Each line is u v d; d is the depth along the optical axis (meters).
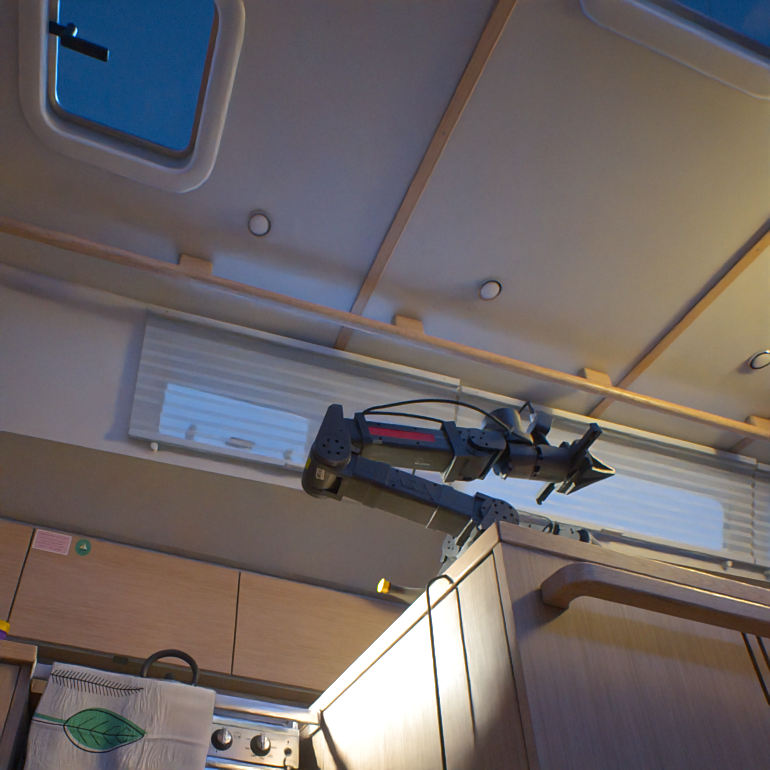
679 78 1.314
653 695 0.770
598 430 1.010
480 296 1.724
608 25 1.242
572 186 1.493
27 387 1.697
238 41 1.292
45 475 1.789
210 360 1.798
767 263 1.617
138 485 1.821
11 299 1.717
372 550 2.005
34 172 1.530
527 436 1.062
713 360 1.857
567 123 1.390
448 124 1.397
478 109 1.377
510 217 1.558
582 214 1.543
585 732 0.713
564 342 1.834
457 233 1.596
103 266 1.717
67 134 1.452
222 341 1.815
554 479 1.070
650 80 1.319
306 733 1.384
